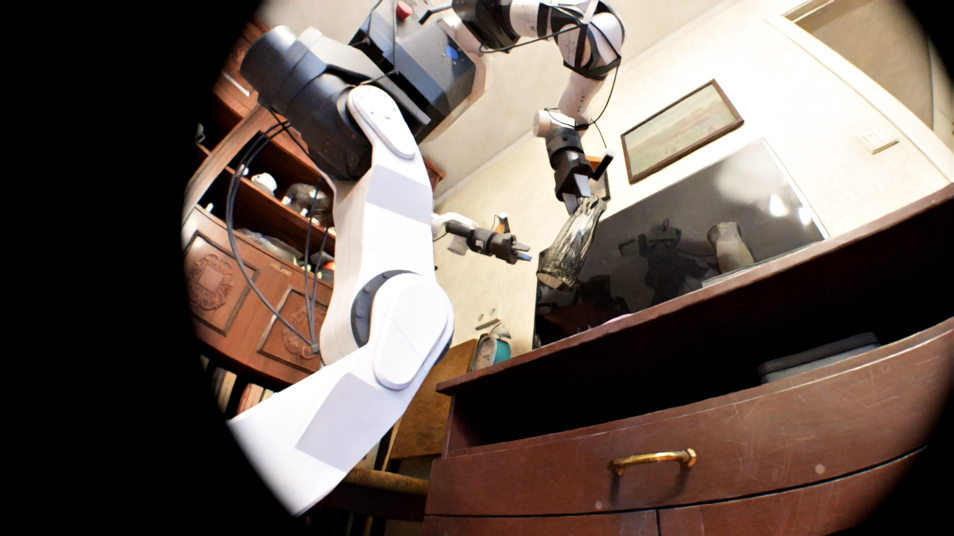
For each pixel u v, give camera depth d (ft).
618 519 1.277
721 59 5.002
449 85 2.263
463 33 2.433
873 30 5.976
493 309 4.873
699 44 5.621
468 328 5.076
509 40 2.553
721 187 2.704
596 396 2.451
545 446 1.662
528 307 4.519
